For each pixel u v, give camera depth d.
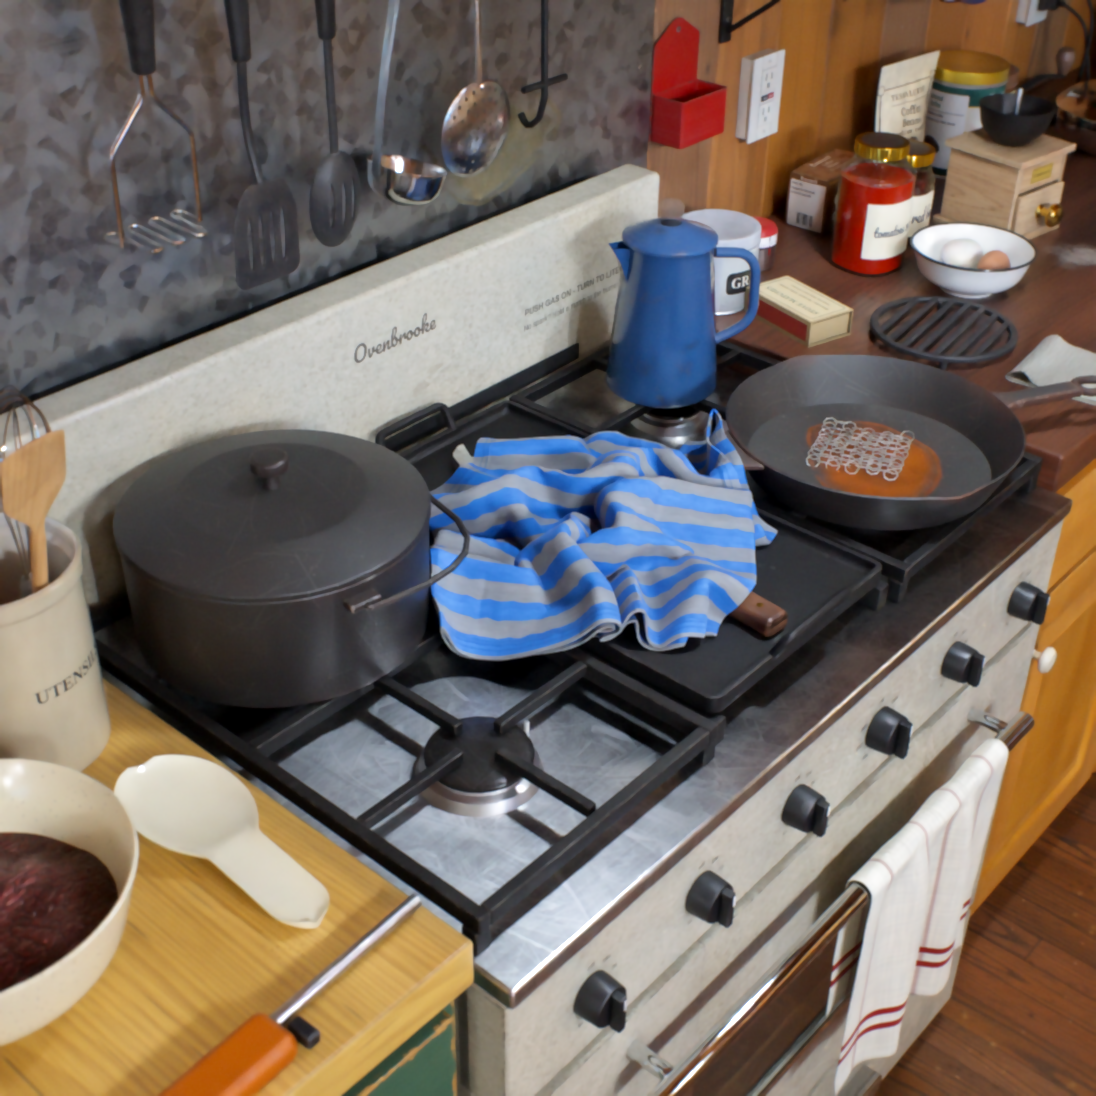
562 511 1.506
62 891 1.029
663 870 1.198
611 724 1.328
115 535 1.278
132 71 1.259
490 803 1.230
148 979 1.039
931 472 1.605
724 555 1.474
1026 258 1.997
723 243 1.883
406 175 1.511
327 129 1.519
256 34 1.409
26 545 1.205
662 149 1.972
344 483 1.318
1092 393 1.667
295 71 1.460
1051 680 1.990
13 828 1.090
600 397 1.833
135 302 1.421
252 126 1.446
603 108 1.838
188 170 1.409
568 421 1.701
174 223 1.363
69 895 1.026
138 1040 0.997
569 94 1.780
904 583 1.472
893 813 1.598
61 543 1.186
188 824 1.154
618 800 1.191
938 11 2.390
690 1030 1.386
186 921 1.083
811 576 1.458
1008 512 1.626
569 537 1.381
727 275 1.908
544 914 1.144
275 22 1.420
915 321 1.896
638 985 1.260
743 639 1.374
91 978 0.971
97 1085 0.968
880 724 1.437
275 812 1.176
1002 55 2.621
